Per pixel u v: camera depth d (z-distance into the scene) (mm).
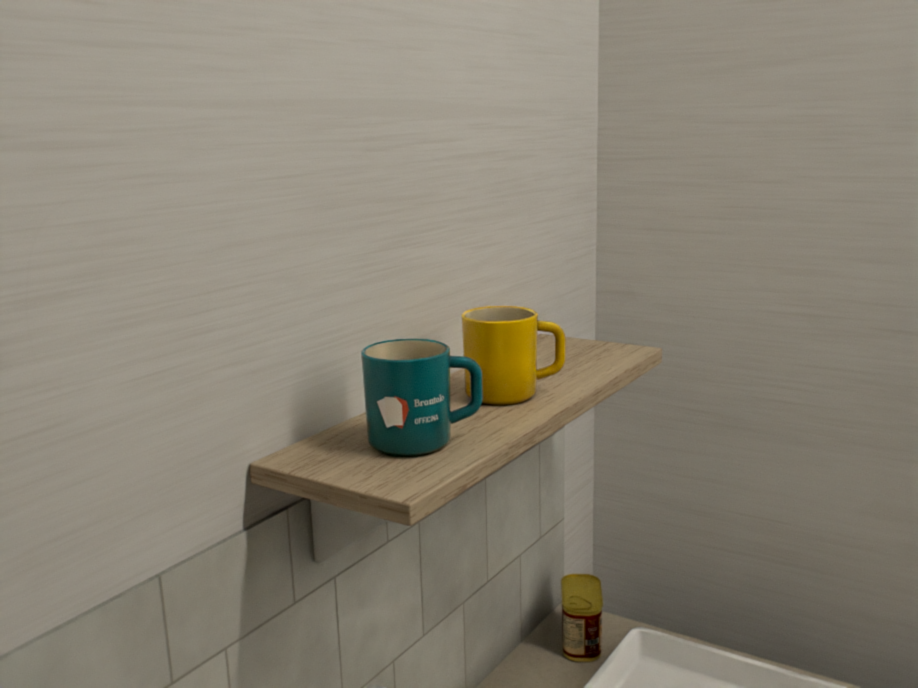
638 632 1257
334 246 880
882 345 1198
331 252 878
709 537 1397
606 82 1328
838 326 1223
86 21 633
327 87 847
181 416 744
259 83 775
